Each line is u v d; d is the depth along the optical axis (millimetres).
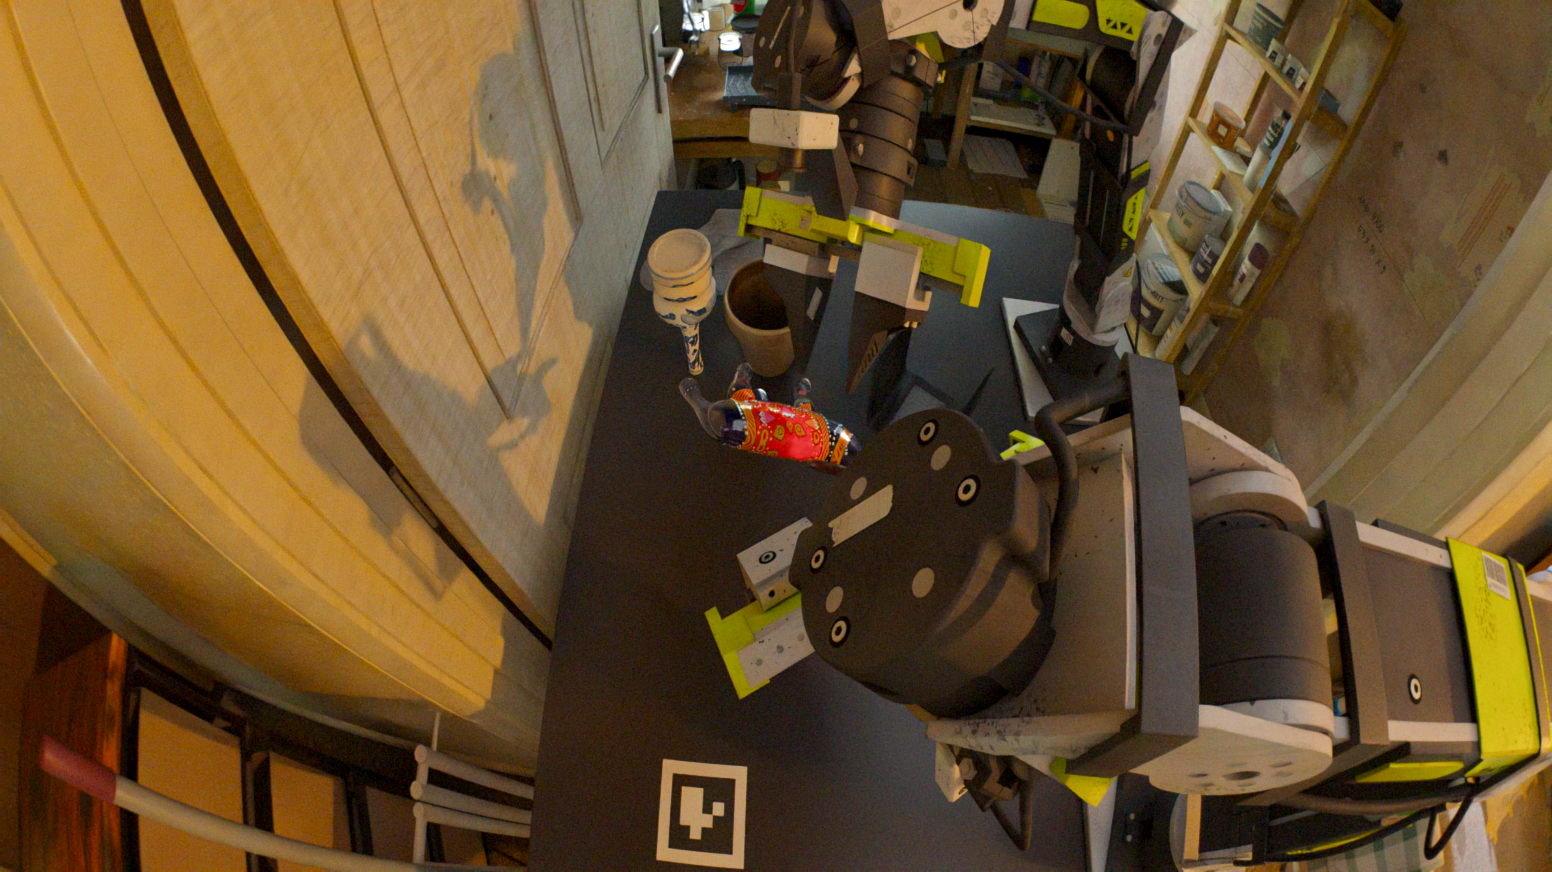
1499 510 309
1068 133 2332
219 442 201
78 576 528
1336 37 790
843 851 475
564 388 690
